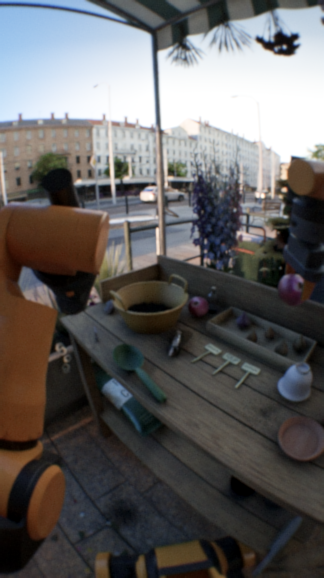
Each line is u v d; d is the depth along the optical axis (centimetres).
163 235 126.0
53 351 123.9
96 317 91.4
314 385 52.4
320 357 61.9
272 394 52.4
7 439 15.9
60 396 127.3
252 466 36.1
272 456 37.2
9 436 15.9
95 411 110.2
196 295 103.8
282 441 39.3
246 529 54.2
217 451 40.5
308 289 44.9
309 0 23.9
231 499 67.6
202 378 60.3
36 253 21.9
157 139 104.1
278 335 73.5
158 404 53.2
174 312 76.2
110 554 54.8
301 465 33.6
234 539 55.7
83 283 31.6
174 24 67.9
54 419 128.3
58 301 39.8
